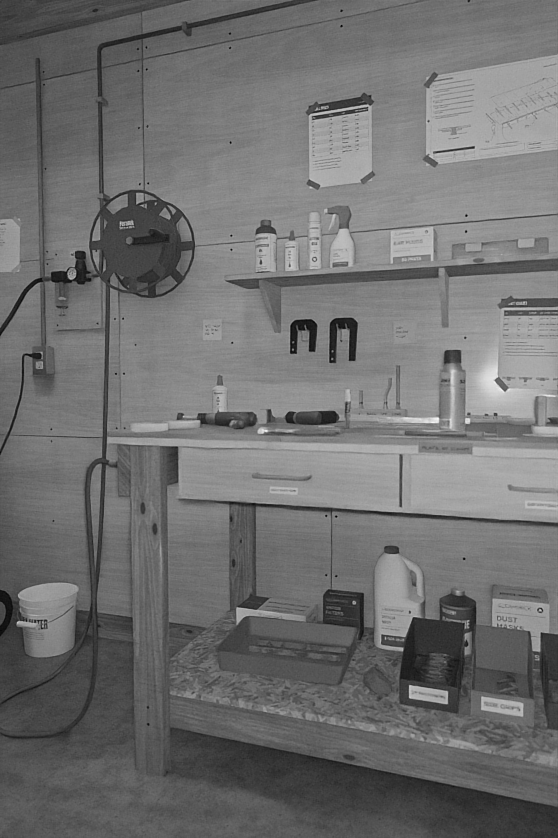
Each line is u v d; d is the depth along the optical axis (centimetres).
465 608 181.2
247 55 219.5
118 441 156.7
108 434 157.7
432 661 167.9
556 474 126.5
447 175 198.7
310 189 214.0
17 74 253.1
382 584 186.6
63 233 249.1
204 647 189.4
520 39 189.7
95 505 249.7
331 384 214.7
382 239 206.5
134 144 236.3
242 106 221.0
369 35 204.9
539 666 173.2
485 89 193.5
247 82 220.0
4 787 157.9
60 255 247.8
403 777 161.2
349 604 195.0
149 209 229.1
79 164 245.0
